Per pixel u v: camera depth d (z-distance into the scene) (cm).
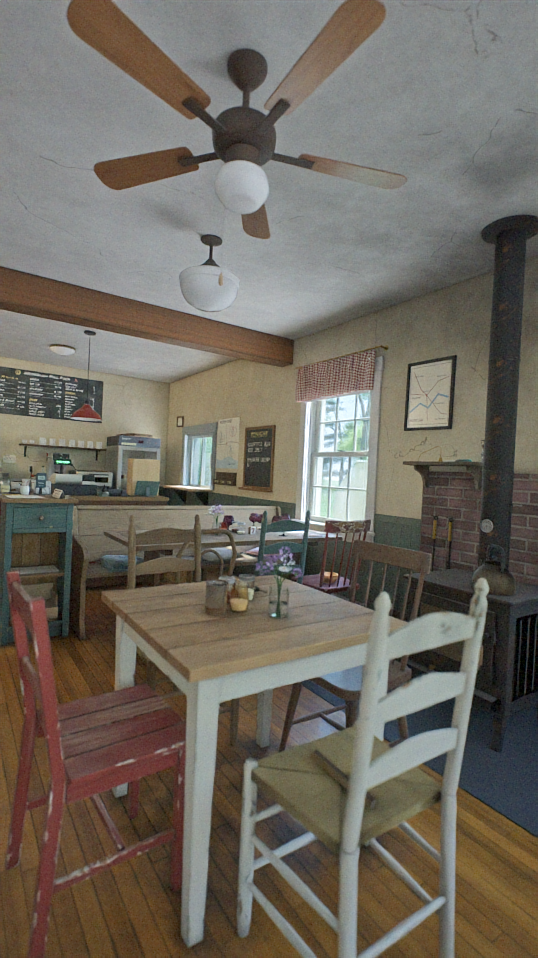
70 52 156.8
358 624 152.7
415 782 121.0
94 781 120.8
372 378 372.8
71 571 359.7
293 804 110.6
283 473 484.8
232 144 155.5
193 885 120.1
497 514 247.0
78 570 340.5
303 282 334.3
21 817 142.0
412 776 123.2
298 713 241.7
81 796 119.0
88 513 375.2
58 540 362.6
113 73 164.4
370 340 389.0
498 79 159.2
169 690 260.0
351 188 223.1
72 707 149.7
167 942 121.5
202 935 122.4
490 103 169.4
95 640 329.0
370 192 225.5
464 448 314.2
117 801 171.9
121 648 171.7
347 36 117.5
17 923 124.6
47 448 653.2
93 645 319.7
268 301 374.4
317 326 430.9
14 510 312.3
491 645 216.3
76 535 360.5
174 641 129.8
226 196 155.6
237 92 170.0
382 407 375.7
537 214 237.0
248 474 539.7
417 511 344.2
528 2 133.4
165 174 174.5
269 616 156.7
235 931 125.3
